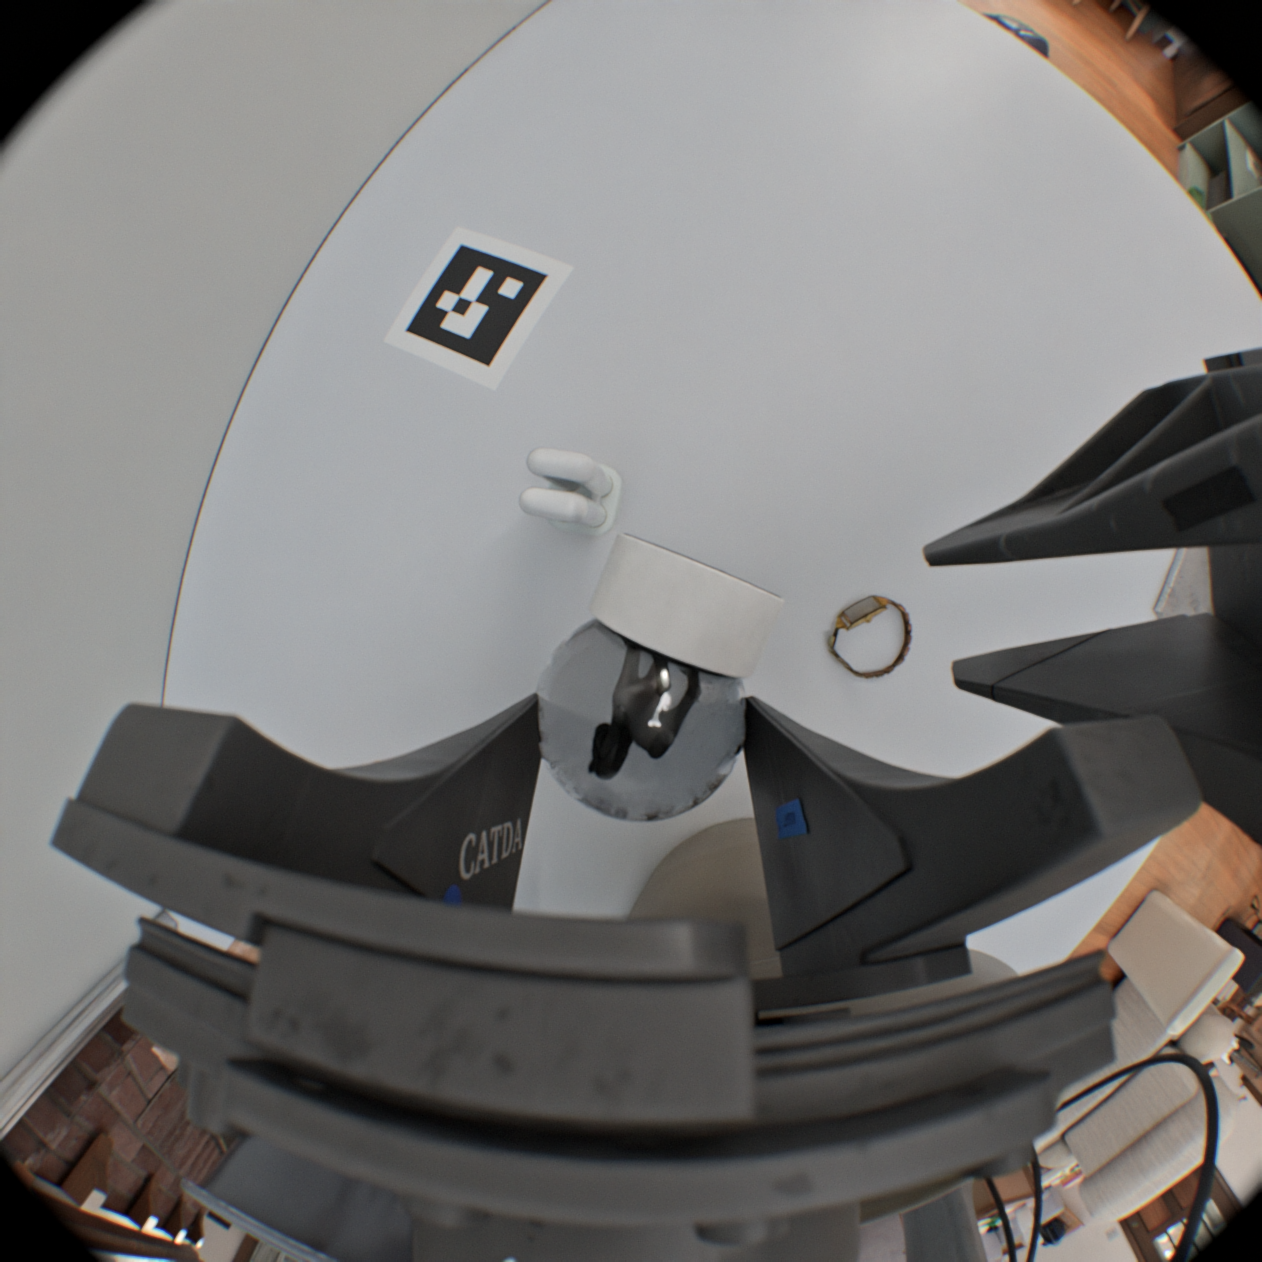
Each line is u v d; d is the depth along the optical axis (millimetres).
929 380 247
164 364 181
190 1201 415
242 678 306
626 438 265
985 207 211
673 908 214
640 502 272
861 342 245
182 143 90
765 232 231
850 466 263
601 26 184
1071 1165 1200
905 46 171
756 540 274
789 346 248
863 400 253
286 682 305
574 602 286
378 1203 141
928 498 264
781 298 242
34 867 177
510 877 111
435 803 71
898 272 232
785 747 104
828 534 272
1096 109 154
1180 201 167
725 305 244
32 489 128
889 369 248
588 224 234
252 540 283
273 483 274
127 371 157
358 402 262
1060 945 343
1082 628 275
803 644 286
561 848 322
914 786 55
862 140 207
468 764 85
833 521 270
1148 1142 595
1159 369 224
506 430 265
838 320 243
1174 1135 520
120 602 233
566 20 181
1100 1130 830
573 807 315
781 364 251
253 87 95
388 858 56
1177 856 1151
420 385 259
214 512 279
